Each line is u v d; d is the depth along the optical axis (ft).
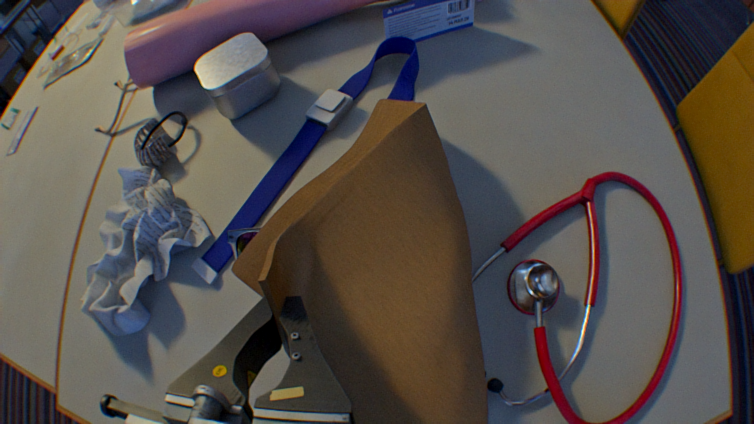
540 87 1.127
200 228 0.986
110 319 0.800
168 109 1.287
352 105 1.145
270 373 0.812
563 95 1.104
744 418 1.835
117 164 1.196
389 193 0.752
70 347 0.867
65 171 1.250
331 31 1.367
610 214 0.893
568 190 0.943
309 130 1.108
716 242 2.948
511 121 1.069
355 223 0.738
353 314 0.693
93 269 0.953
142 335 0.878
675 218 0.852
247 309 0.892
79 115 1.432
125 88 1.207
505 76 1.161
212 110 1.237
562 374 0.707
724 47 4.728
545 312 0.795
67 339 0.881
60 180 1.230
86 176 1.203
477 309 0.834
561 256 0.862
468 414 0.624
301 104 1.186
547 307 0.793
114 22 1.898
